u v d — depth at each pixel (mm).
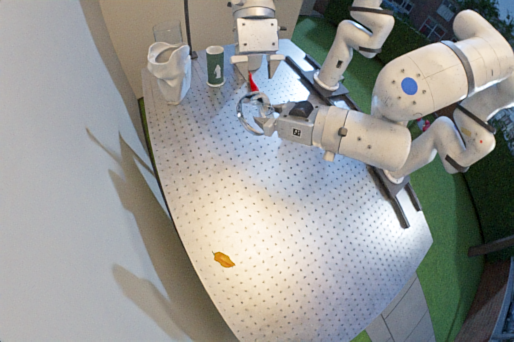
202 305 684
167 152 502
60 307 82
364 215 520
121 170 601
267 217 475
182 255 892
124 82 1026
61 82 244
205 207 459
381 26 350
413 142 451
